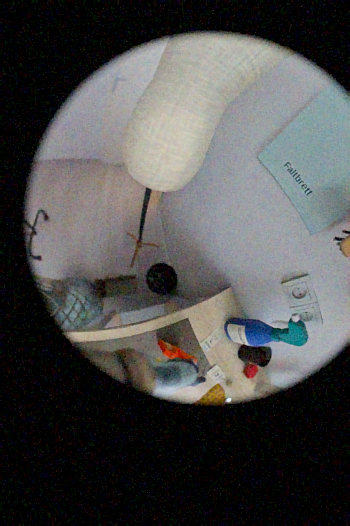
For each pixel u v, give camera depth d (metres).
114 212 0.969
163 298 0.838
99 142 0.928
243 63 0.076
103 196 0.958
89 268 0.598
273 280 0.292
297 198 0.234
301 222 0.240
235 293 0.405
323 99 0.119
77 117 0.495
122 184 1.172
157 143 0.169
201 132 0.185
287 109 0.218
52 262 0.376
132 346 0.142
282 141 0.245
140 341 0.162
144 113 0.141
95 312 0.378
